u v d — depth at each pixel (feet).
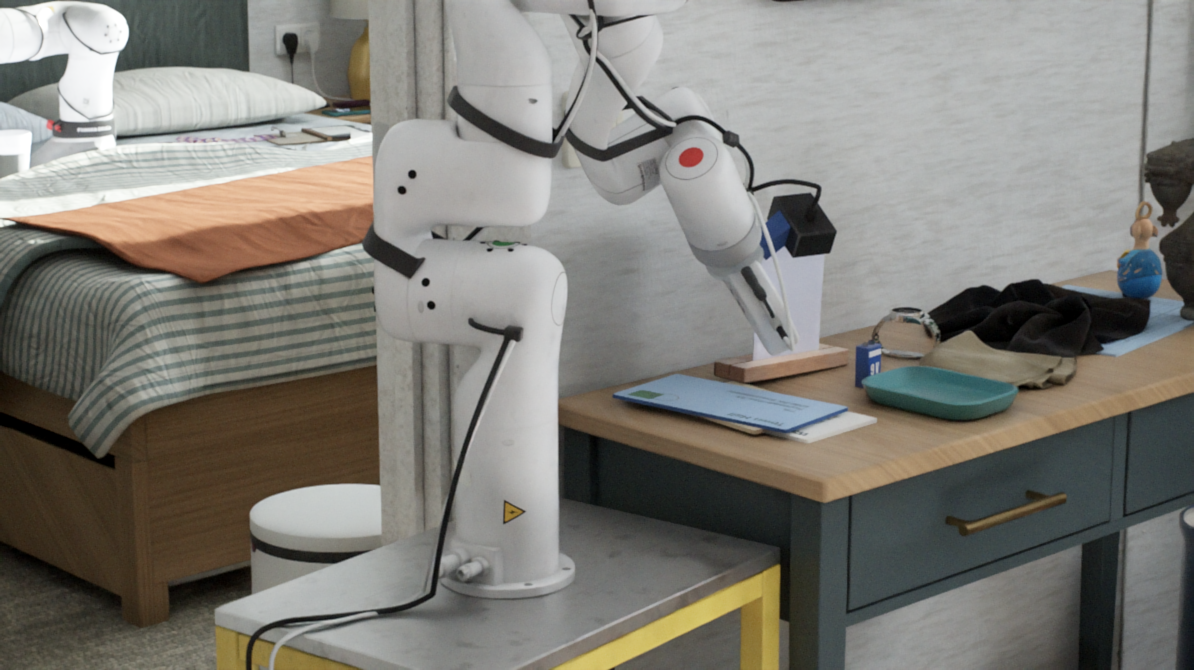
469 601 7.184
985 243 9.940
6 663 13.159
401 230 7.131
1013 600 10.490
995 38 9.761
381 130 8.079
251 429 13.968
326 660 6.883
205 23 21.213
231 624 7.094
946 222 9.746
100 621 13.797
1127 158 10.515
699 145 7.935
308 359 14.045
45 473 14.247
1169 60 10.605
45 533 14.363
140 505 13.546
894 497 7.766
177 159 16.553
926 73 9.507
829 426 7.973
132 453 13.453
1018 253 10.102
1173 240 9.405
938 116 9.601
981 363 8.605
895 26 9.335
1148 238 9.812
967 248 9.866
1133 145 10.529
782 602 7.774
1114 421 8.545
